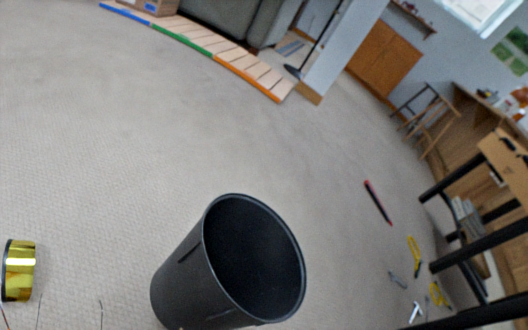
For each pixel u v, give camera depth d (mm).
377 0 427
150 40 1279
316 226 679
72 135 839
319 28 1963
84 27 1328
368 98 1535
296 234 664
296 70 1306
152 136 847
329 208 719
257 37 1224
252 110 984
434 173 981
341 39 741
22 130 852
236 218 449
